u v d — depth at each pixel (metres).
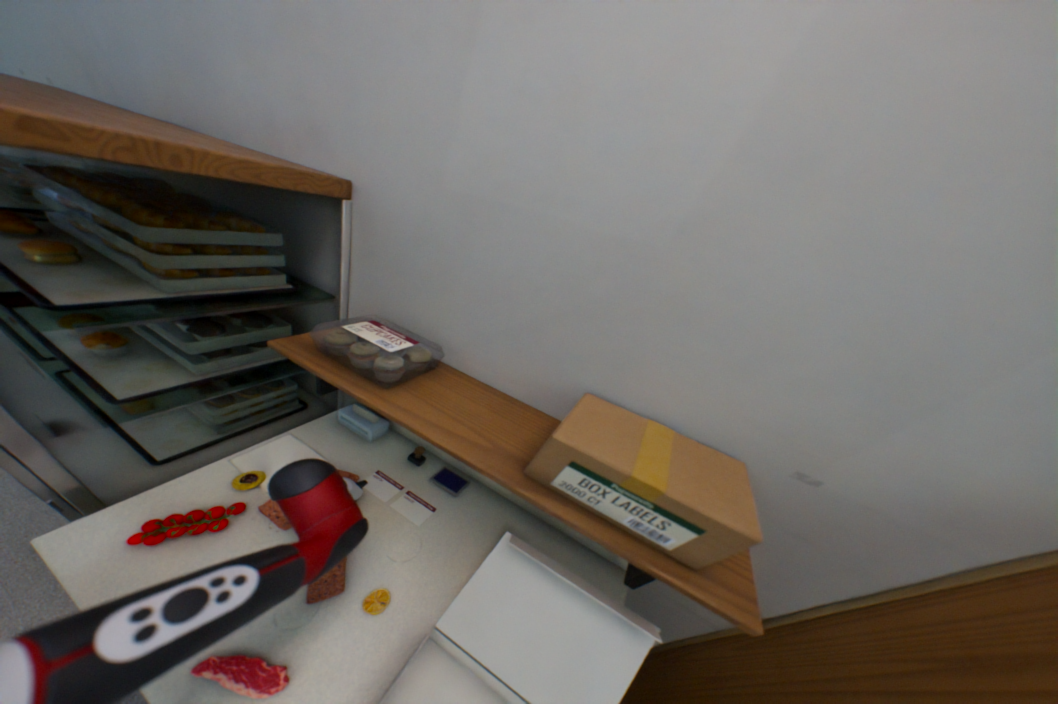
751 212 0.404
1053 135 0.286
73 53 0.965
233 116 0.764
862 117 0.331
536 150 0.489
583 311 0.569
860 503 0.496
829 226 0.377
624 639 0.509
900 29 0.298
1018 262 0.326
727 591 0.436
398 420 0.577
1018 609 0.402
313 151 0.696
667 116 0.401
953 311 0.361
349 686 0.505
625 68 0.400
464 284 0.665
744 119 0.371
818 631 0.579
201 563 0.595
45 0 0.912
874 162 0.340
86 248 0.715
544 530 0.840
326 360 0.677
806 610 0.628
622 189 0.459
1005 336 0.352
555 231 0.529
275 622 0.549
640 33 0.380
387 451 0.941
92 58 0.930
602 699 0.483
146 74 0.847
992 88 0.290
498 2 0.430
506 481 0.510
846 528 0.522
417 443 0.992
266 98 0.692
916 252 0.355
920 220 0.343
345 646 0.545
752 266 0.428
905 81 0.309
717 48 0.357
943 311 0.365
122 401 0.660
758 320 0.452
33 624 0.956
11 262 0.591
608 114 0.428
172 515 0.631
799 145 0.360
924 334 0.380
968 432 0.401
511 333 0.664
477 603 0.552
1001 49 0.280
